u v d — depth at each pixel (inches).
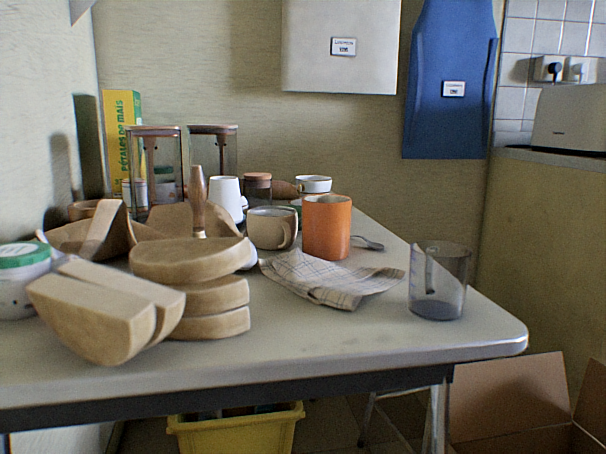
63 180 37.21
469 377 35.75
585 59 58.32
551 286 50.09
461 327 19.39
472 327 19.41
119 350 14.93
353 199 58.37
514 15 56.61
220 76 51.38
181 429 43.99
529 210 53.25
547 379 37.33
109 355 15.36
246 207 38.54
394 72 52.89
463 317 20.36
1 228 26.38
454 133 56.09
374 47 51.14
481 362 36.18
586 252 45.15
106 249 26.21
